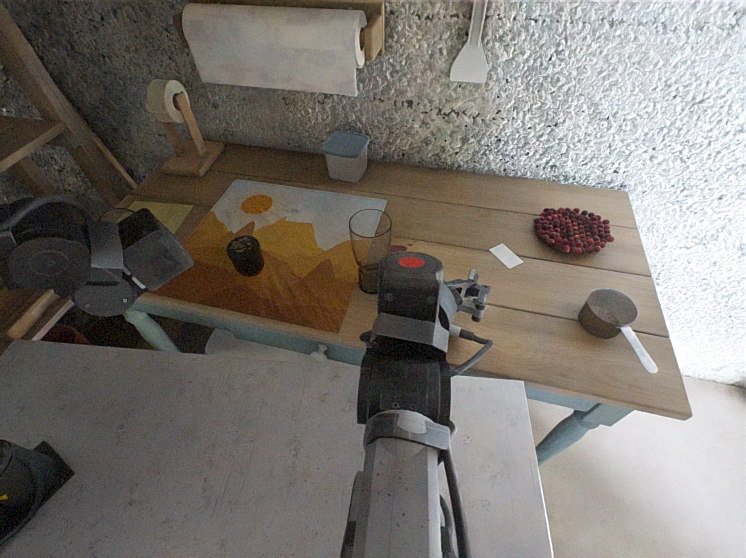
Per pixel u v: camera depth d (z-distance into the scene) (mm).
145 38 938
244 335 810
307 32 720
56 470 508
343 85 776
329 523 464
